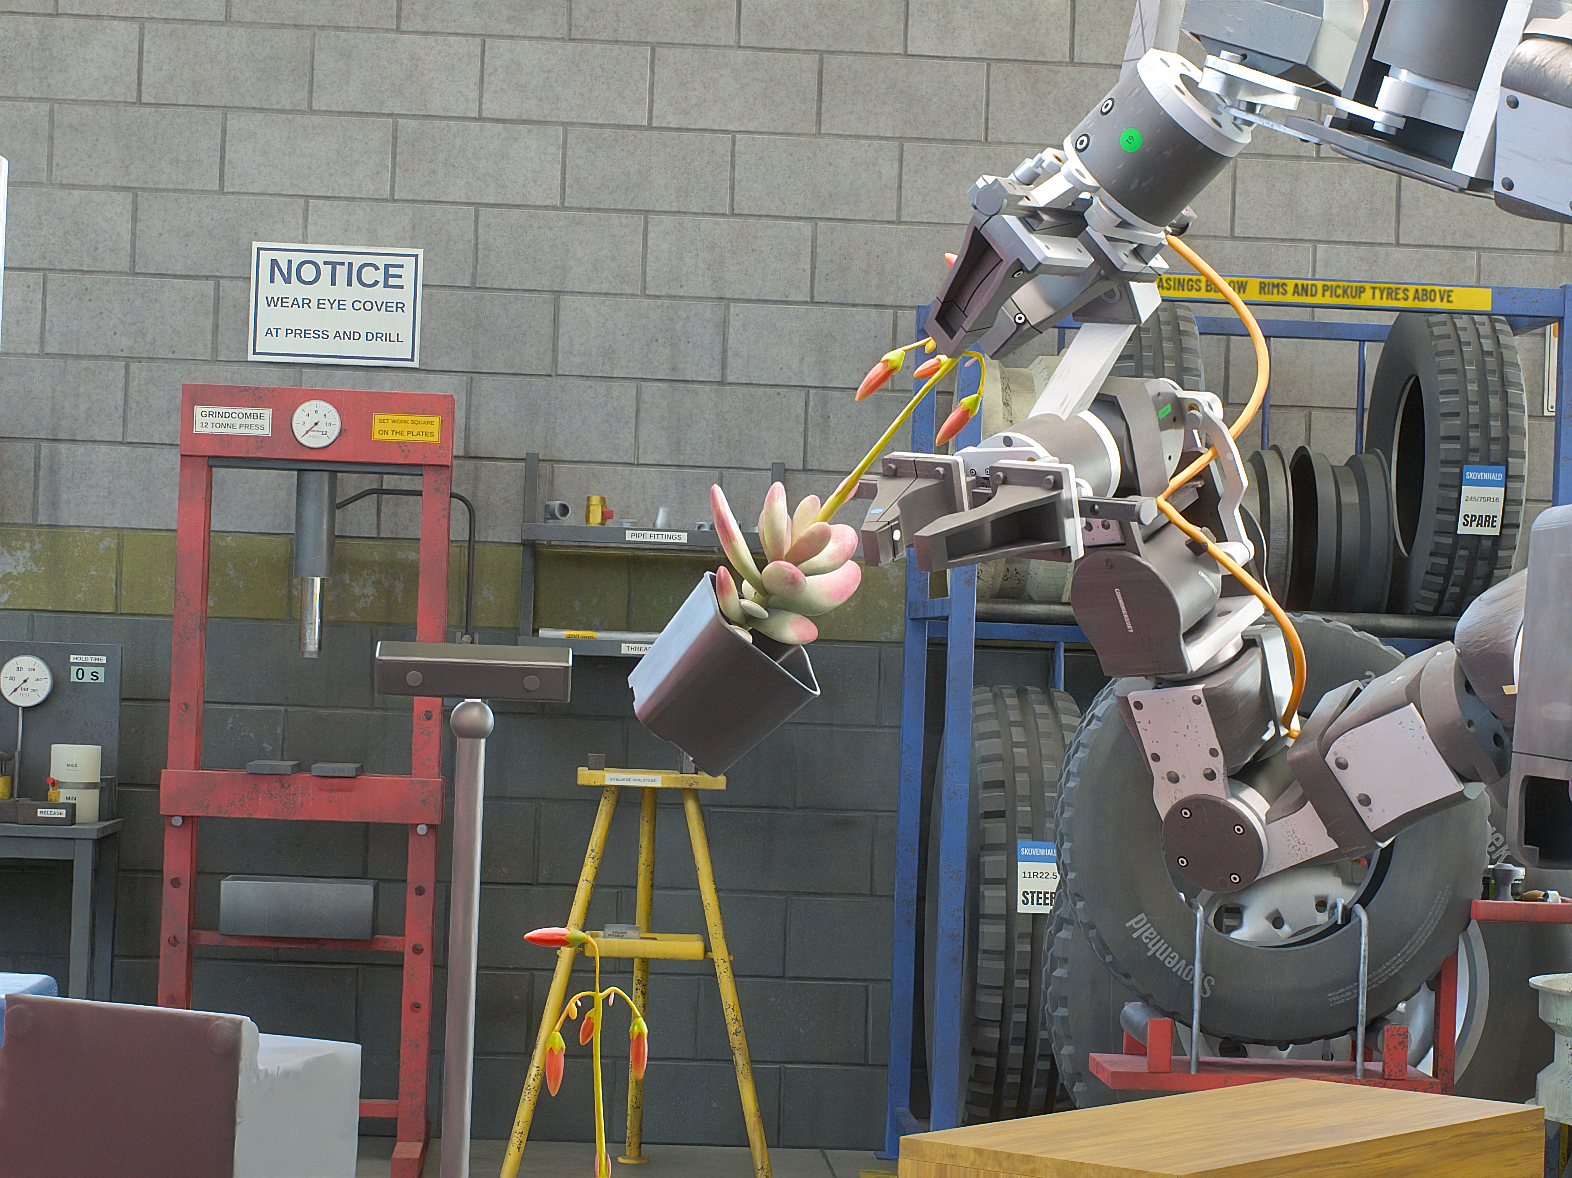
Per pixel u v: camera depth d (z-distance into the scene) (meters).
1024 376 7.664
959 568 7.235
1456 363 7.537
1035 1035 7.284
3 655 8.011
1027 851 7.267
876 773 8.328
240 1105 1.368
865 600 8.332
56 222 8.234
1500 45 1.340
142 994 8.217
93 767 7.858
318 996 8.240
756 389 8.325
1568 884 6.631
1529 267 8.441
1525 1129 4.837
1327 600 7.654
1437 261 8.428
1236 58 1.401
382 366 8.276
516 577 8.285
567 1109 8.272
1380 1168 4.494
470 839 2.238
